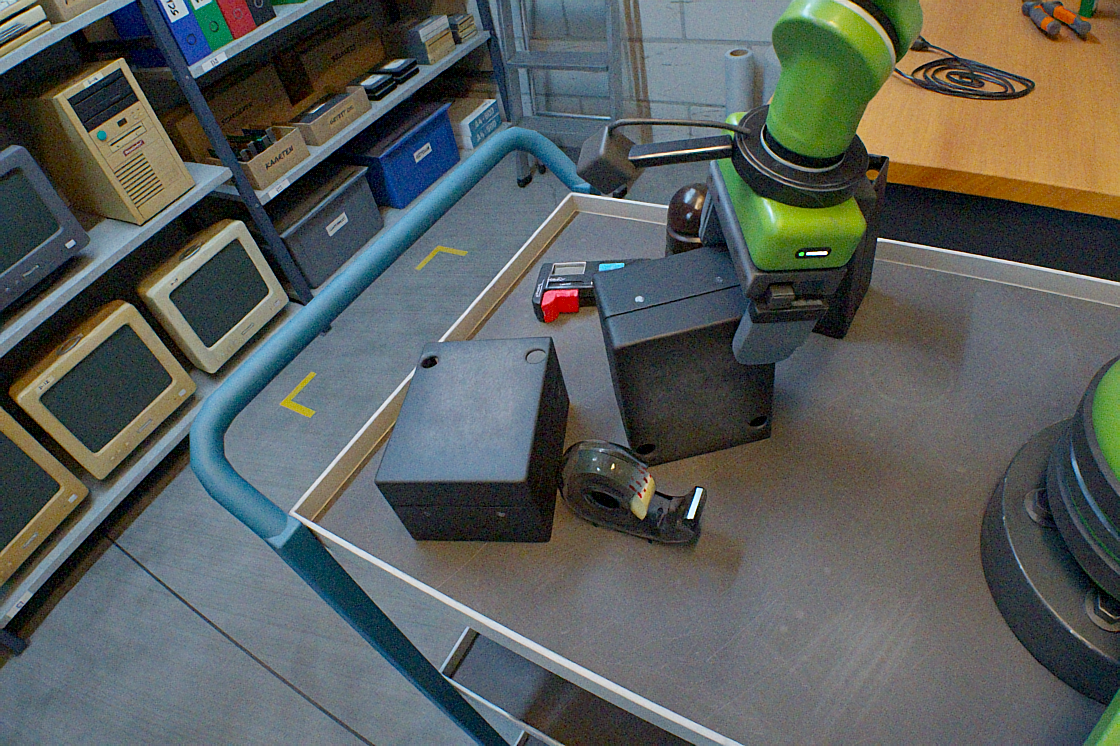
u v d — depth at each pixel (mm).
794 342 380
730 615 391
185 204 1595
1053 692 321
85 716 1294
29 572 1459
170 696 1306
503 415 437
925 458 440
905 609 372
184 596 1484
